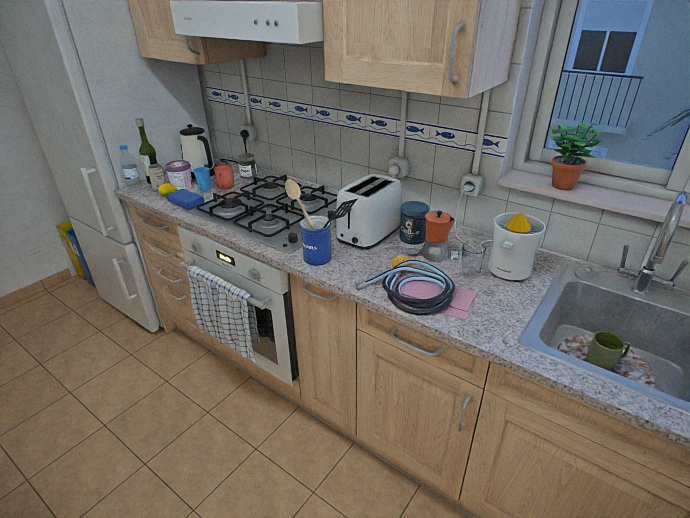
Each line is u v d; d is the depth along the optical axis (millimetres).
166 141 2209
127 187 2100
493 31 1178
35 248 2841
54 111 2005
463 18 1087
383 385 1538
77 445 1947
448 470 1524
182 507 1711
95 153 1954
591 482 1174
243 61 2029
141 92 2032
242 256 1639
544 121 1521
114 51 1884
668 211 1215
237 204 1853
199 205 1868
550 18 1349
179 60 1804
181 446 1938
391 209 1608
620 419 1040
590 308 1419
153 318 2482
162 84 2101
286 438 1968
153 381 2260
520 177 1545
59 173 2298
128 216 2174
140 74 2003
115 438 1976
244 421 2047
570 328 1469
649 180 1411
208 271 1847
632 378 1270
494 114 1467
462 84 1159
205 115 2345
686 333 1279
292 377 1852
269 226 1726
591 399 1019
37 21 1738
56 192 2838
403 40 1204
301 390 1901
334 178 2022
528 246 1328
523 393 1188
